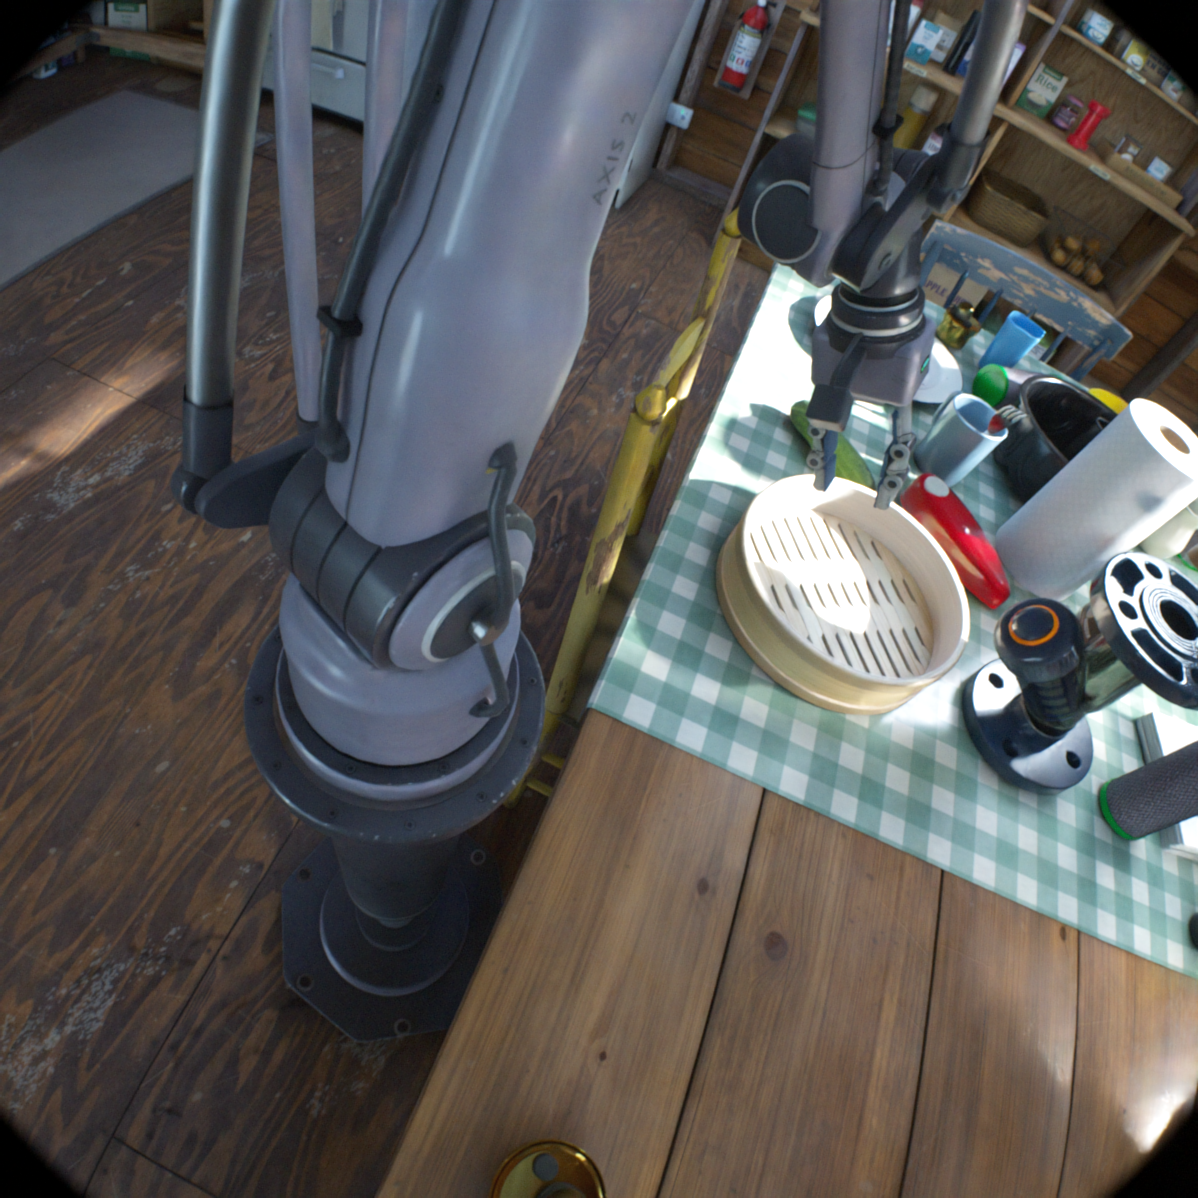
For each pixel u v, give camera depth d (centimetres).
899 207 30.2
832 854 56.5
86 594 127.3
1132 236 231.9
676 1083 44.2
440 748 32.9
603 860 51.5
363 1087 97.0
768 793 58.1
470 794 36.5
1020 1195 43.9
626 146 16.9
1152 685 49.2
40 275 170.9
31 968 92.2
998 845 60.8
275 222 207.7
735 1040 46.6
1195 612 52.9
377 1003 100.1
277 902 108.2
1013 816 63.1
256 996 99.9
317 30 216.7
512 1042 43.3
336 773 33.0
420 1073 100.1
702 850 53.9
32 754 109.1
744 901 52.5
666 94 249.1
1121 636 50.2
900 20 20.5
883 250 31.9
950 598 69.8
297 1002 101.1
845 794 59.8
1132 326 272.9
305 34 27.7
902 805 60.7
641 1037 45.3
